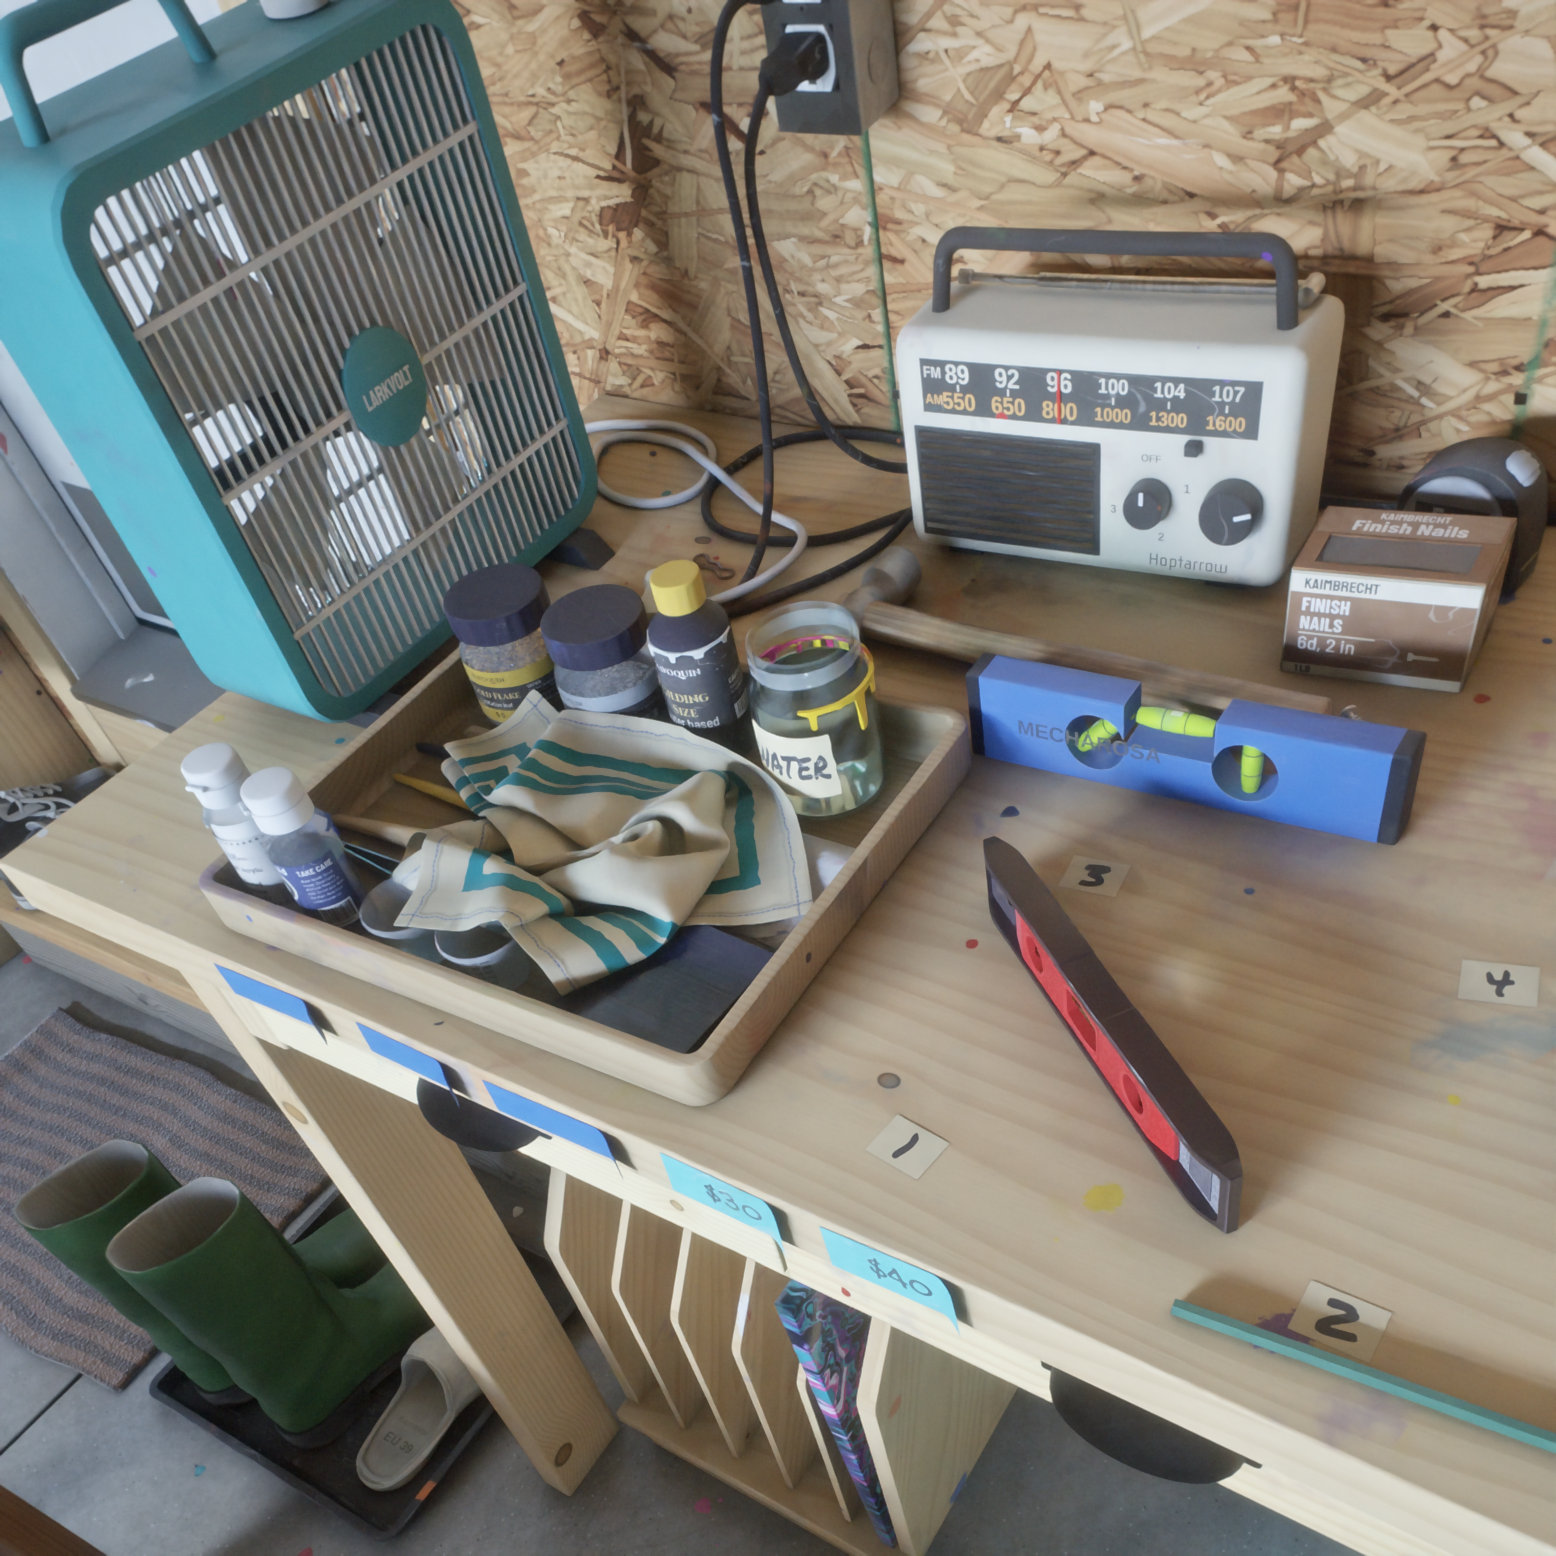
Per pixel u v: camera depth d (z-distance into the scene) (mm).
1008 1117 637
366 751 856
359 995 761
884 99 876
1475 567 733
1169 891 712
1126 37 806
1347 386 863
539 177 1072
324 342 851
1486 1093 606
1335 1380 535
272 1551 1568
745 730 822
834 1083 667
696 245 1036
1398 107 763
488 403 1010
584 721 829
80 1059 2117
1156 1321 561
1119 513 853
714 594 960
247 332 814
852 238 966
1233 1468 621
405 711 872
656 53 958
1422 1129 599
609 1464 1563
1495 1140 590
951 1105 647
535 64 1013
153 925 826
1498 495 780
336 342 856
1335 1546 1388
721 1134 658
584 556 1001
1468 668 762
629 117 999
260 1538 1581
